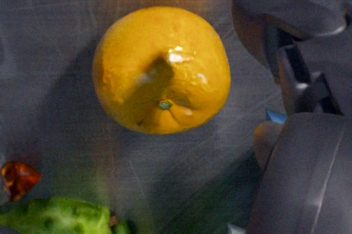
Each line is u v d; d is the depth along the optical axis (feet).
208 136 1.469
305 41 0.658
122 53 1.029
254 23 0.749
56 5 1.108
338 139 0.515
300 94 0.624
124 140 1.460
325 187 0.483
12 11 1.113
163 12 1.051
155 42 1.019
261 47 0.750
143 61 1.015
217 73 1.053
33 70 1.243
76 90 1.302
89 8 1.119
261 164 0.894
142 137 1.455
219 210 1.770
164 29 1.029
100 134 1.434
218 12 1.147
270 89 1.340
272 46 0.741
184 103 1.081
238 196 1.711
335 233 0.455
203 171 1.594
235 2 0.796
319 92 0.624
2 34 1.158
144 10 1.067
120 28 1.054
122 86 1.036
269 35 0.735
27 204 1.673
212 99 1.074
